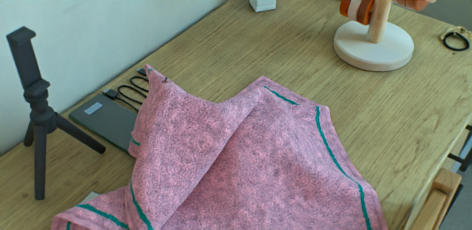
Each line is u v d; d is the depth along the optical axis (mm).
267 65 1029
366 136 891
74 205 785
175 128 738
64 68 910
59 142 878
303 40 1090
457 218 1671
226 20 1142
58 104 935
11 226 758
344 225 757
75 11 876
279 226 752
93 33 930
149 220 715
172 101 734
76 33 898
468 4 1840
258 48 1069
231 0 1200
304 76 1005
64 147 870
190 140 744
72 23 882
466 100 958
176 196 736
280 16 1154
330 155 850
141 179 724
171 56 1049
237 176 755
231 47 1071
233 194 755
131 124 897
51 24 847
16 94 851
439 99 960
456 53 1060
